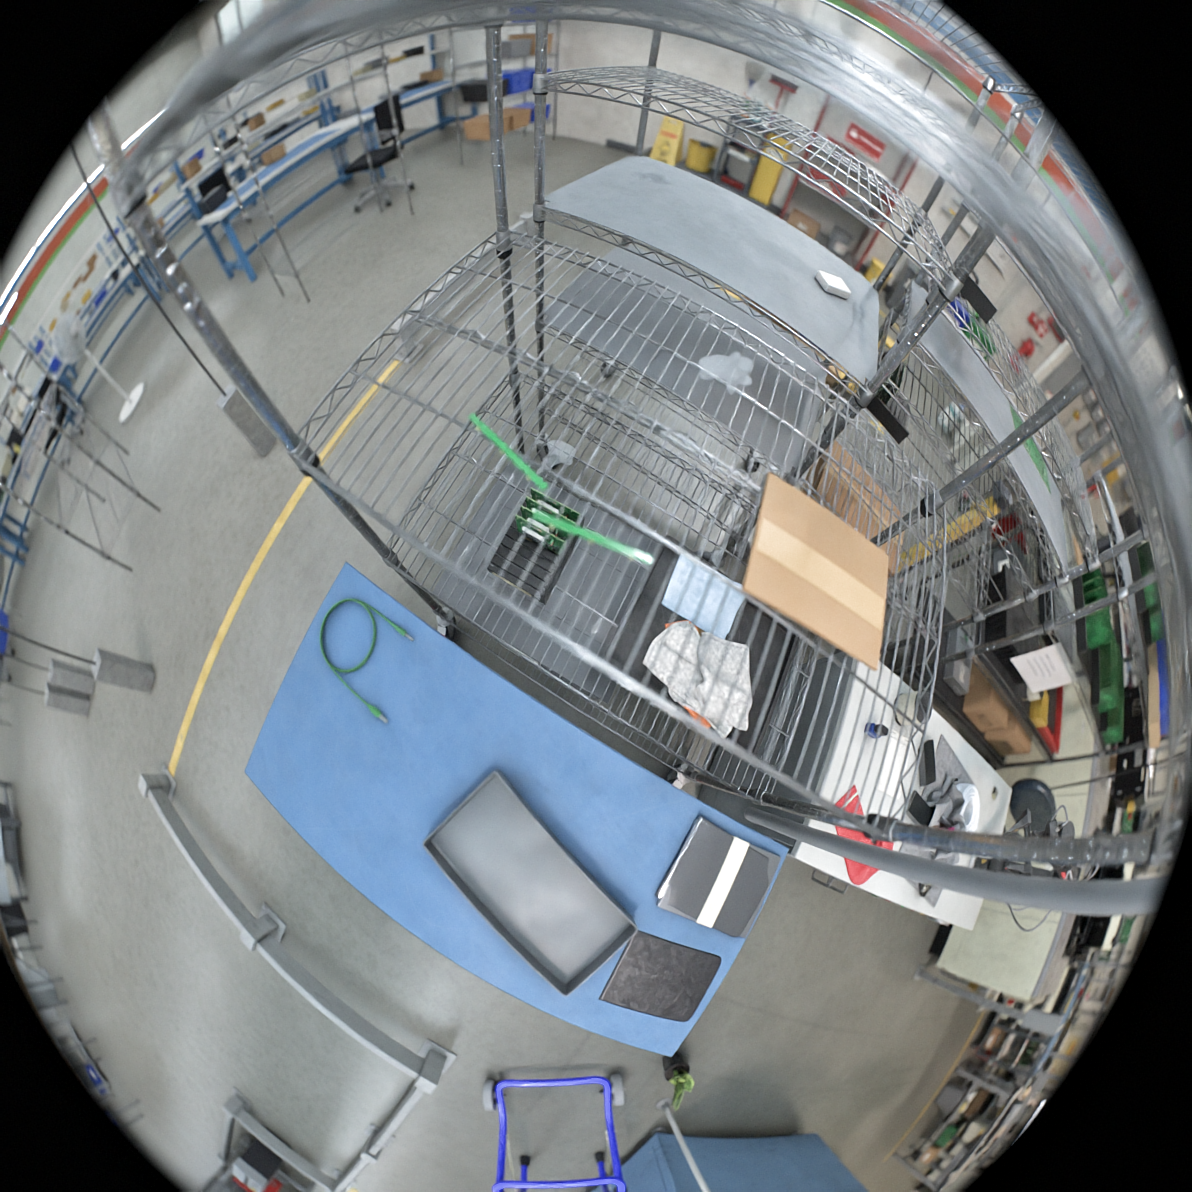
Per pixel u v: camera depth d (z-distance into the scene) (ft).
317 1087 2.863
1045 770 3.012
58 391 3.863
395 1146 2.652
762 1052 3.562
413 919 1.740
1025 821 1.312
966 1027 2.917
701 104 6.695
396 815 1.886
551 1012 1.640
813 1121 2.872
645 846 1.925
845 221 7.552
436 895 1.791
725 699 2.476
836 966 3.945
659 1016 1.647
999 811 2.315
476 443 5.696
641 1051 3.640
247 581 4.960
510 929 1.759
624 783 2.007
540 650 3.429
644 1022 1.635
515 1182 1.768
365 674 2.063
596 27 5.072
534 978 1.698
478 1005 3.760
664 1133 2.943
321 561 5.114
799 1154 2.088
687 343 3.419
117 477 3.704
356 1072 3.140
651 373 3.270
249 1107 2.143
